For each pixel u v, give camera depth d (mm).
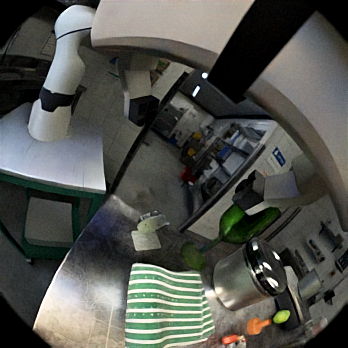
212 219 1448
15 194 389
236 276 158
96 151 353
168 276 143
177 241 248
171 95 925
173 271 177
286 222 1618
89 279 89
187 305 110
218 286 169
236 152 2187
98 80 837
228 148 2426
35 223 321
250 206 55
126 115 72
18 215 342
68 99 207
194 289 141
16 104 230
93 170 286
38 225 331
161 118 5536
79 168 253
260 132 1380
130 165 2092
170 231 262
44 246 328
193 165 4264
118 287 104
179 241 252
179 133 5725
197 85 3425
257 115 2148
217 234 1572
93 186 249
